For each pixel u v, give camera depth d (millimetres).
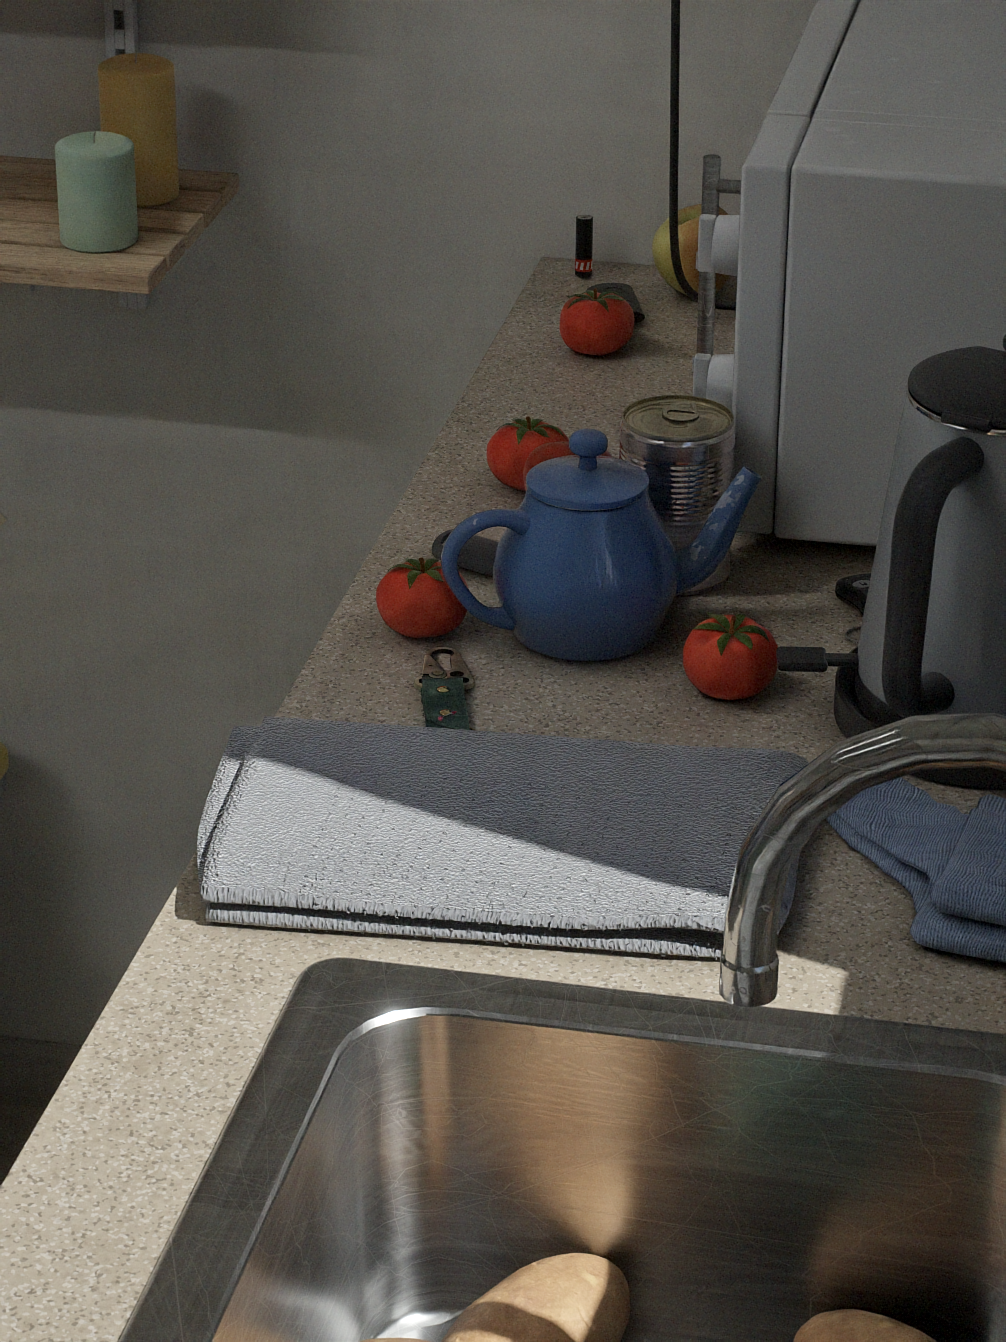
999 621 1893
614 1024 1695
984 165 2087
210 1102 1635
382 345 2791
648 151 2668
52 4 2716
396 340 2786
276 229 2764
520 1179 1737
